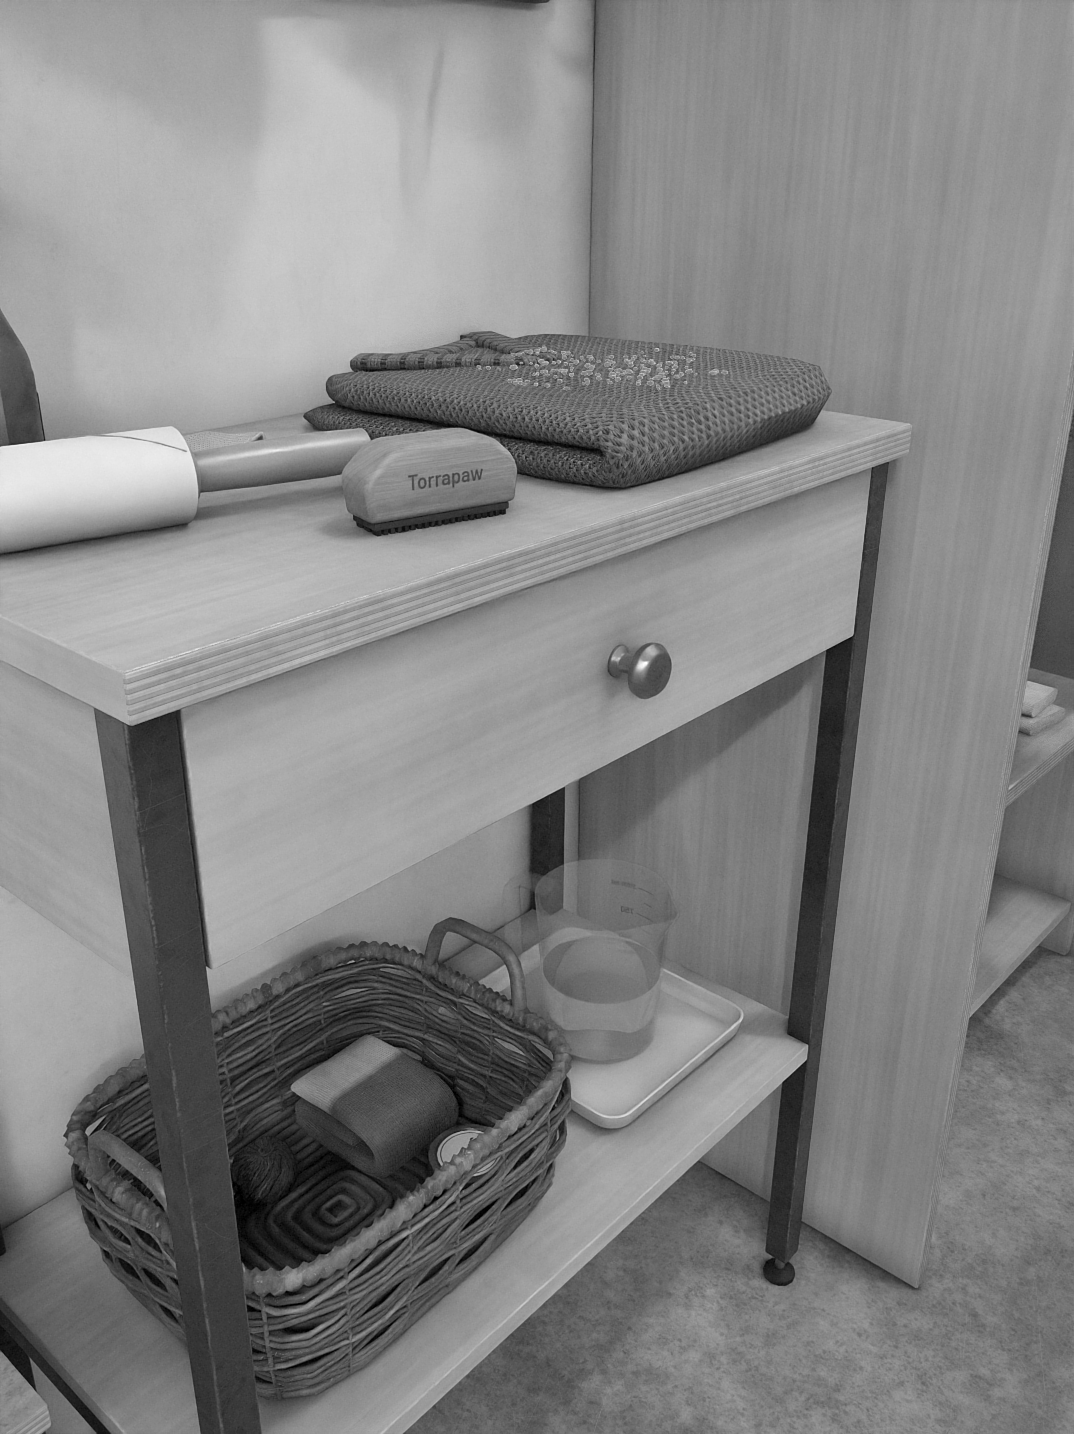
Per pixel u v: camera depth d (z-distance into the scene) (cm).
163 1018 59.0
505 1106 105.6
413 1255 85.1
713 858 129.9
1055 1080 158.7
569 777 77.6
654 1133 107.1
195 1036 60.6
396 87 96.7
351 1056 105.9
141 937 57.9
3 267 78.6
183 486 67.2
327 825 63.3
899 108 95.2
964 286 96.0
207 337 90.5
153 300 86.6
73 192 80.6
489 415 80.3
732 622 86.9
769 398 86.7
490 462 70.1
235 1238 66.5
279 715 59.0
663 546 78.4
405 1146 99.5
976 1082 158.2
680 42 105.4
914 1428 115.7
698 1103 110.5
